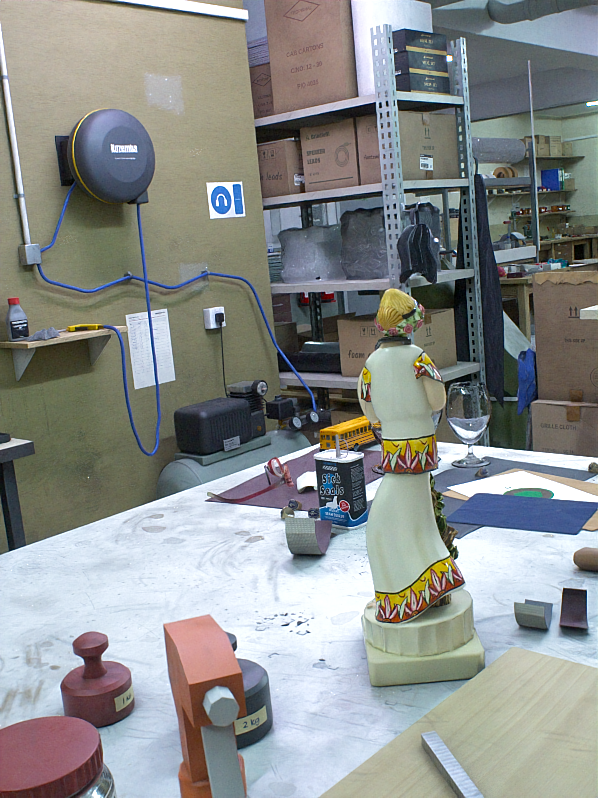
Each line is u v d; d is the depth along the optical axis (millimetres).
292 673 933
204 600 1145
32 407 3293
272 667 950
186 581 1215
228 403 3607
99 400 3507
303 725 832
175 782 761
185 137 3754
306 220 4748
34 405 3299
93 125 3219
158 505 1584
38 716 892
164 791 750
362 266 4071
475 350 4228
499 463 1646
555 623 990
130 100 3541
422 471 884
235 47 3933
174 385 3779
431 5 4374
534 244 8075
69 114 3343
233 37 3921
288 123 4353
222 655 413
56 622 1118
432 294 4530
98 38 3418
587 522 1293
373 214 3975
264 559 1271
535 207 8019
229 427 3582
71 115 3350
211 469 3518
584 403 3220
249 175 4034
